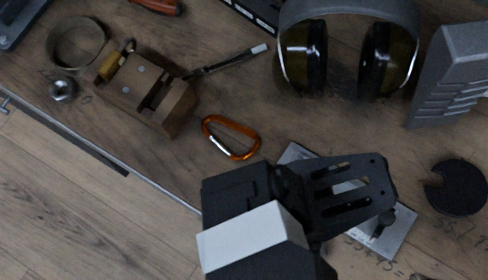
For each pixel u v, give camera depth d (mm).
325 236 464
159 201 1643
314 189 471
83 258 1617
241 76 790
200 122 776
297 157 725
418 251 697
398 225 701
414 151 734
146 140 776
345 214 460
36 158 1721
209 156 760
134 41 752
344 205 476
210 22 820
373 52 663
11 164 1723
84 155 1708
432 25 783
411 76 682
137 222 1631
